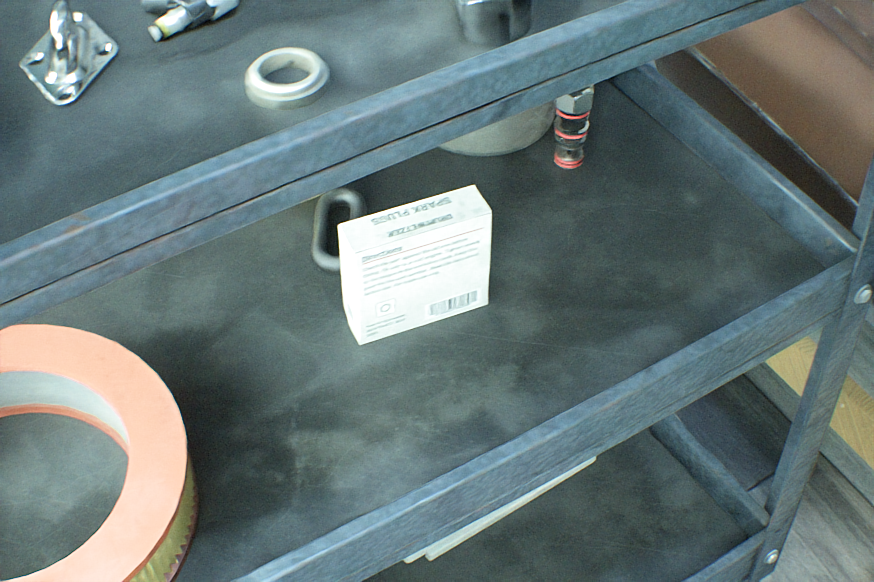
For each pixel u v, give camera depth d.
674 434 1.269
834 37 1.192
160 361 0.901
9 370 0.836
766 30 1.216
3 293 0.497
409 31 0.622
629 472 1.272
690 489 1.256
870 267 0.913
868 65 1.172
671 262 0.965
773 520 1.132
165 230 0.526
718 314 0.928
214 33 0.624
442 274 0.895
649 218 0.999
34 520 0.806
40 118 0.580
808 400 1.071
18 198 0.542
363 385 0.885
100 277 0.521
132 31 0.627
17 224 0.530
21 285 0.500
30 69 0.602
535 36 0.588
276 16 0.633
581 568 1.195
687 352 0.857
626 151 1.055
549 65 0.591
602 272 0.958
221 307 0.936
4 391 0.853
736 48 1.239
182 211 0.524
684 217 0.999
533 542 1.217
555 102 0.996
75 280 0.515
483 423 0.862
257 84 0.580
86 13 0.640
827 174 1.176
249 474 0.833
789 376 1.363
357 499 0.820
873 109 1.139
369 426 0.861
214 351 0.907
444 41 0.616
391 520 0.768
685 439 1.256
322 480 0.830
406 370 0.894
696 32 0.635
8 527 0.801
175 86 0.594
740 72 1.240
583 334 0.916
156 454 0.782
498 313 0.931
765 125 1.229
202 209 0.530
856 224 0.931
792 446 1.118
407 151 0.576
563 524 1.230
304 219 1.000
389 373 0.892
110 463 0.839
